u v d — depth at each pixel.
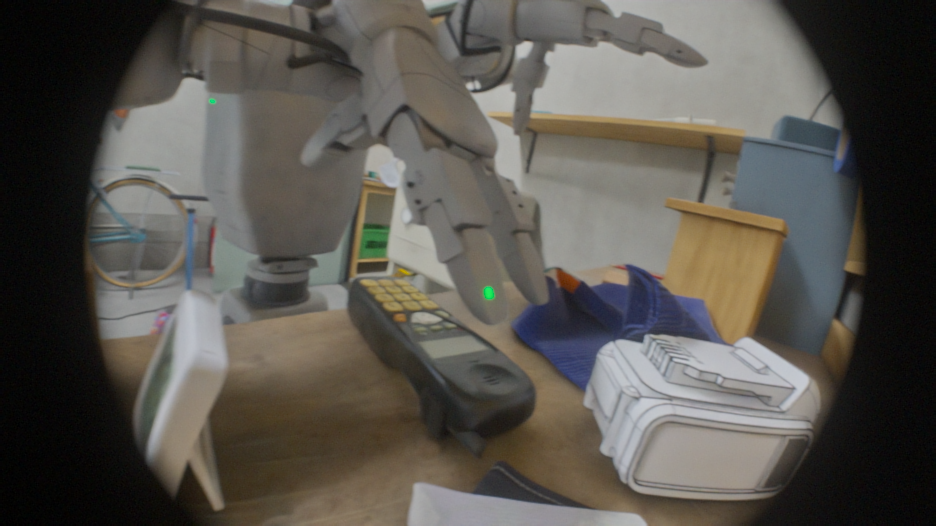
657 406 0.140
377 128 0.161
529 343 0.285
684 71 1.190
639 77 1.296
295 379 0.182
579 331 0.337
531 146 1.605
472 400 0.149
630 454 0.141
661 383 0.153
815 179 0.419
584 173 1.450
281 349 0.207
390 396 0.188
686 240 0.411
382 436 0.156
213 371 0.086
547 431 0.185
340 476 0.129
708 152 1.038
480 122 0.194
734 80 1.085
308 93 0.233
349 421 0.161
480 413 0.147
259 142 0.354
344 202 0.472
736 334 0.363
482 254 0.146
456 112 0.170
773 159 0.455
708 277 0.390
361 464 0.137
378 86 0.163
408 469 0.141
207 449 0.113
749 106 1.061
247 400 0.156
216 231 1.969
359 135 0.219
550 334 0.304
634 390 0.153
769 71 1.010
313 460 0.133
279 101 0.351
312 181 0.414
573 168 1.481
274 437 0.139
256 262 0.465
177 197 1.586
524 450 0.167
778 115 1.004
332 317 0.267
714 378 0.148
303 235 0.430
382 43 0.177
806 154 0.425
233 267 2.097
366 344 0.238
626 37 0.259
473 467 0.149
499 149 1.726
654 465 0.143
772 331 0.458
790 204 0.443
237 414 0.145
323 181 0.427
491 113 1.437
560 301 0.333
